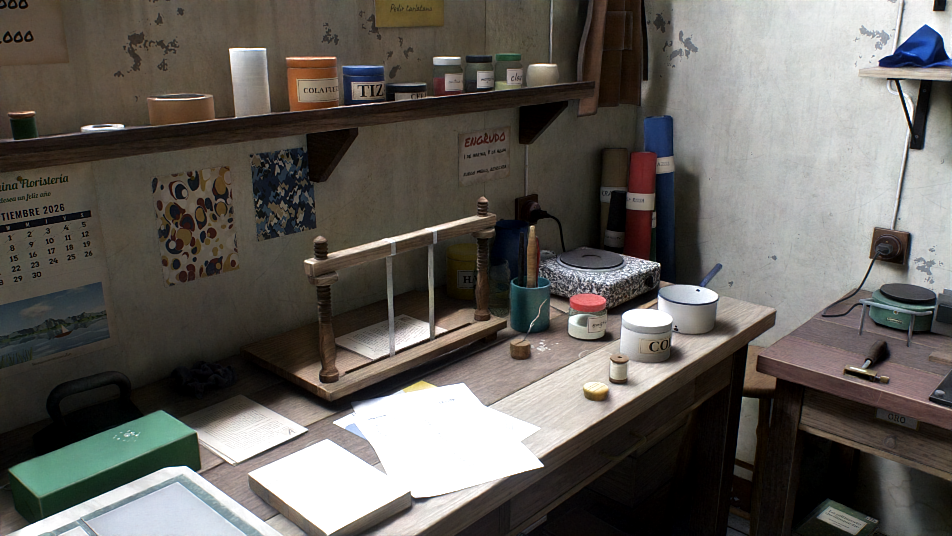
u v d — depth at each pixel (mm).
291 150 1612
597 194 2467
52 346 1344
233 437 1286
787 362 1722
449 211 1993
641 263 1942
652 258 2354
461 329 1630
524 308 1700
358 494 1099
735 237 2402
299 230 1668
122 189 1377
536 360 1584
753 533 2156
